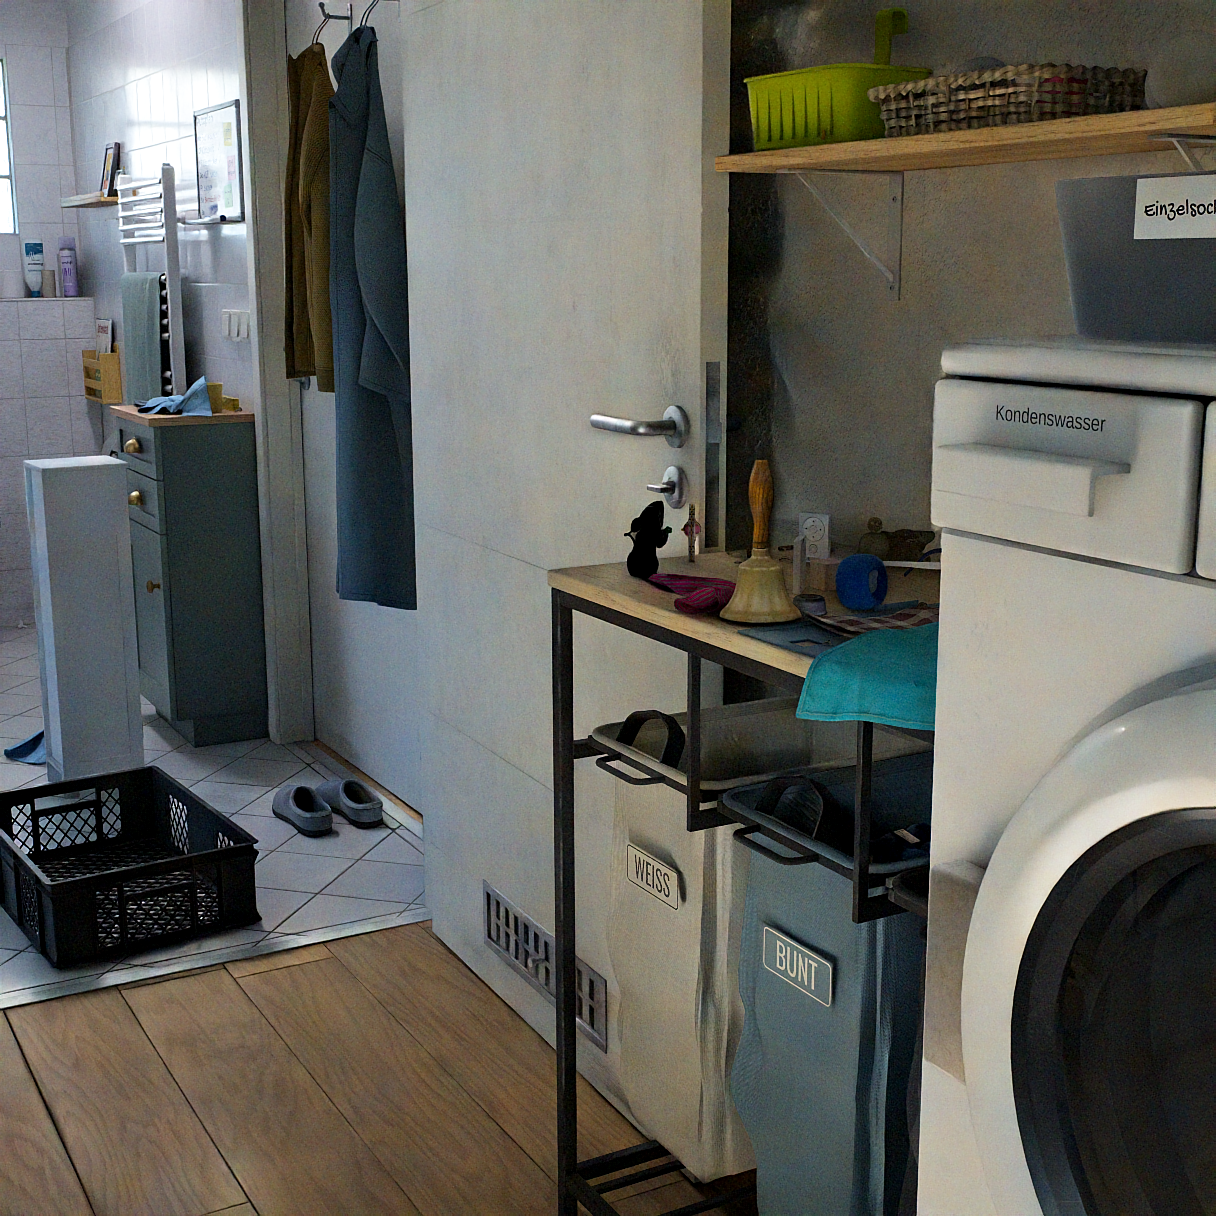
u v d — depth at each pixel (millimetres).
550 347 2424
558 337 2397
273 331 4194
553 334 2411
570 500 2414
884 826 1831
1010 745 969
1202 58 1396
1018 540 931
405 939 3123
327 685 4303
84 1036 2734
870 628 1571
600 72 2204
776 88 1861
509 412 2580
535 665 2584
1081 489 845
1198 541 826
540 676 2571
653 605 1742
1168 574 854
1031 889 902
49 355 5775
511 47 2445
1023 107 1538
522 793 2680
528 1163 2342
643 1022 1981
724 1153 1901
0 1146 2392
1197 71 1398
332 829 3736
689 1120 1909
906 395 2006
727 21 1979
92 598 3913
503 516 2640
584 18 2230
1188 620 843
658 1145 2161
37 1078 2593
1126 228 907
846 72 1767
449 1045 2697
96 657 3942
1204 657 837
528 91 2408
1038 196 1780
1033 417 909
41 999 2864
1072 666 919
